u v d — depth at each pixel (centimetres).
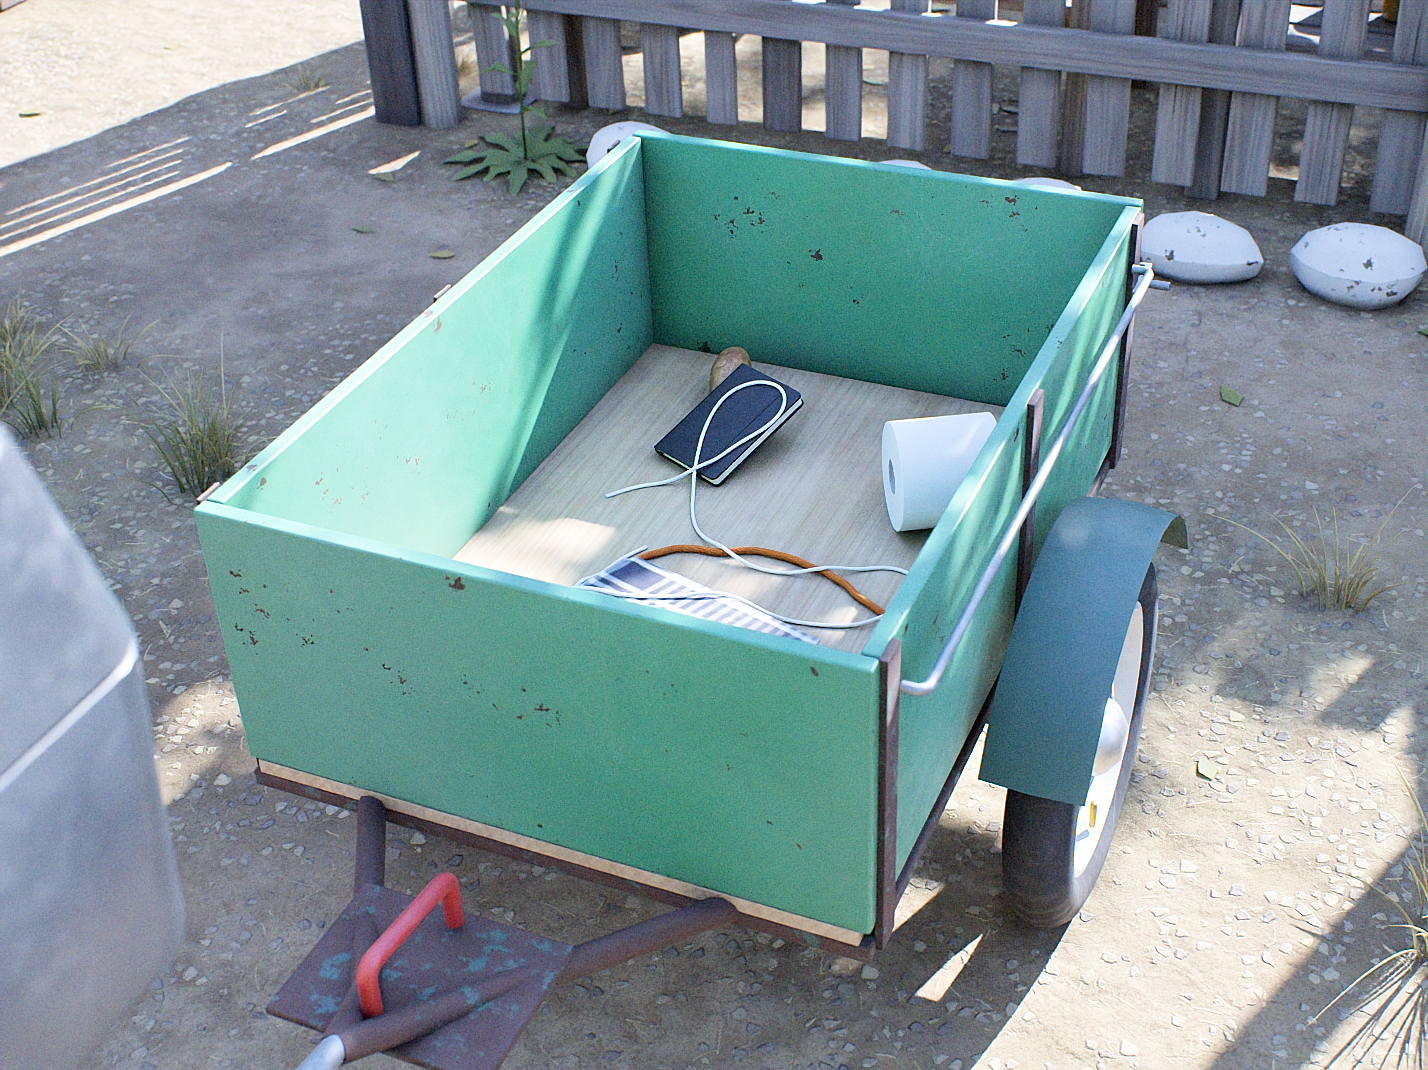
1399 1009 186.4
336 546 157.5
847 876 153.9
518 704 158.9
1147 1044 184.0
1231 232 309.8
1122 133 335.5
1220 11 321.7
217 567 165.2
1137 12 377.0
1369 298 301.8
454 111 381.0
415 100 379.9
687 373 235.2
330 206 352.2
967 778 216.4
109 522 266.8
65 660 75.8
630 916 200.5
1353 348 294.5
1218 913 197.8
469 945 154.0
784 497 211.4
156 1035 189.5
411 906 147.7
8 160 375.8
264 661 169.6
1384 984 189.1
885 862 153.7
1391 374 287.6
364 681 165.5
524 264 205.4
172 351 307.8
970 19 334.1
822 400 228.6
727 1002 190.3
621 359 233.6
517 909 202.0
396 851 209.9
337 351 305.7
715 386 224.1
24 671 74.0
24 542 73.7
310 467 174.9
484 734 162.8
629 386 233.1
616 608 148.6
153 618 247.6
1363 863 203.0
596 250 221.1
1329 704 224.8
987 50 334.4
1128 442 274.4
